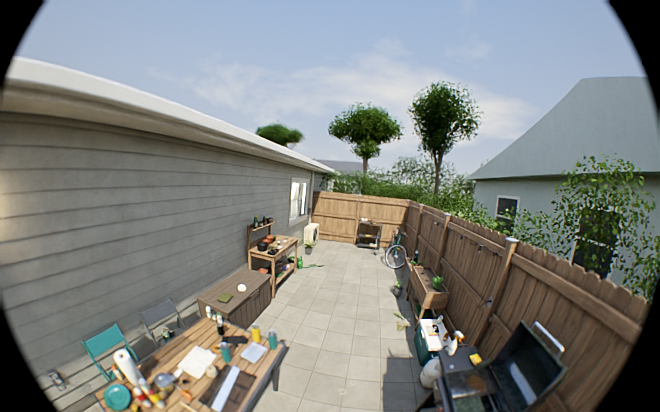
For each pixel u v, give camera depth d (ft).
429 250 12.210
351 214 22.316
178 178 5.636
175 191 5.556
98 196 2.673
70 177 1.754
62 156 1.436
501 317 3.634
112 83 1.741
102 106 1.826
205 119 4.729
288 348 6.491
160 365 2.313
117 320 2.695
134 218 3.912
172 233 5.478
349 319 8.899
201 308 6.250
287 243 12.117
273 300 9.988
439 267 9.726
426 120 29.344
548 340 1.499
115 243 3.203
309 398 4.109
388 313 9.405
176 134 4.843
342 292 11.684
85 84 1.141
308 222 22.557
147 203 4.416
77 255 1.883
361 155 35.066
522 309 2.872
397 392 4.233
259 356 3.787
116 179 3.231
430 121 28.885
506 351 2.363
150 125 3.528
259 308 8.353
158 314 4.018
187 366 2.693
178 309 5.371
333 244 21.822
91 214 2.451
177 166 5.519
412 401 3.703
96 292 2.249
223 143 6.741
